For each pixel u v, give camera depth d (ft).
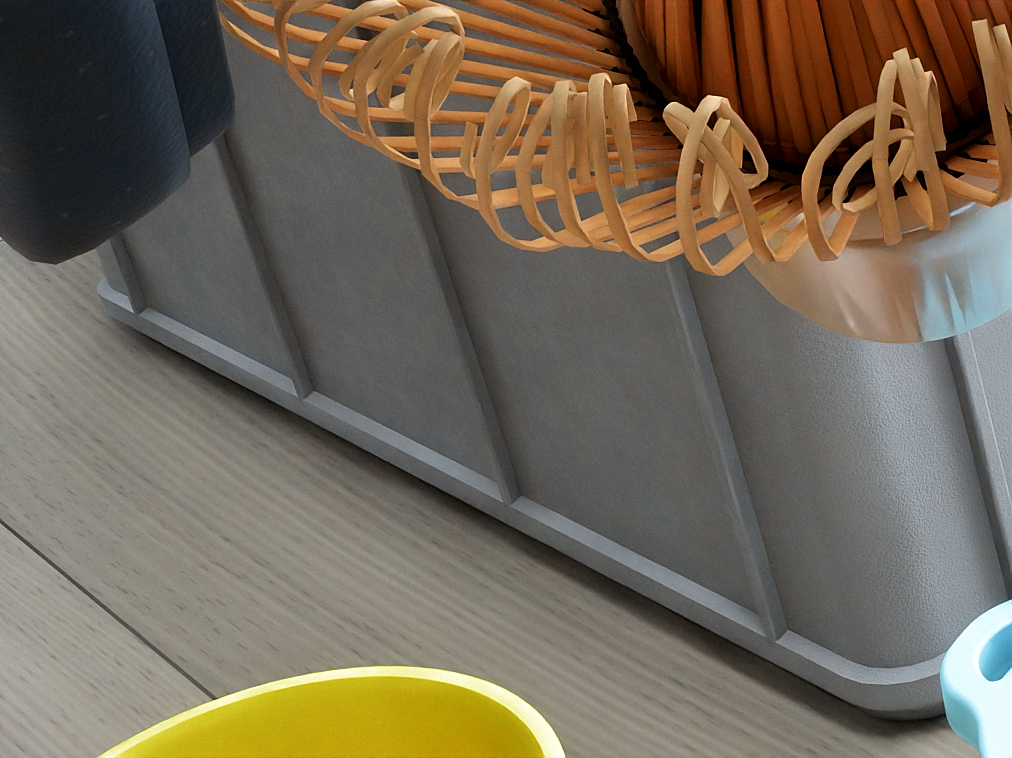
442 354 2.157
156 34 0.394
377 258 2.177
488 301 2.044
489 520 2.248
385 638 2.133
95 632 2.270
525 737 1.196
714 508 1.895
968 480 1.788
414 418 2.263
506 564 2.179
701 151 0.406
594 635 2.052
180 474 2.480
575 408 2.004
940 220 0.415
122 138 0.406
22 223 0.417
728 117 0.394
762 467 1.811
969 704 1.380
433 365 2.182
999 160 0.399
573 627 2.070
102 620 2.285
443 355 2.157
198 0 0.399
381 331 2.238
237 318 2.501
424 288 2.128
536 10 1.783
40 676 2.232
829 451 1.749
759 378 1.761
